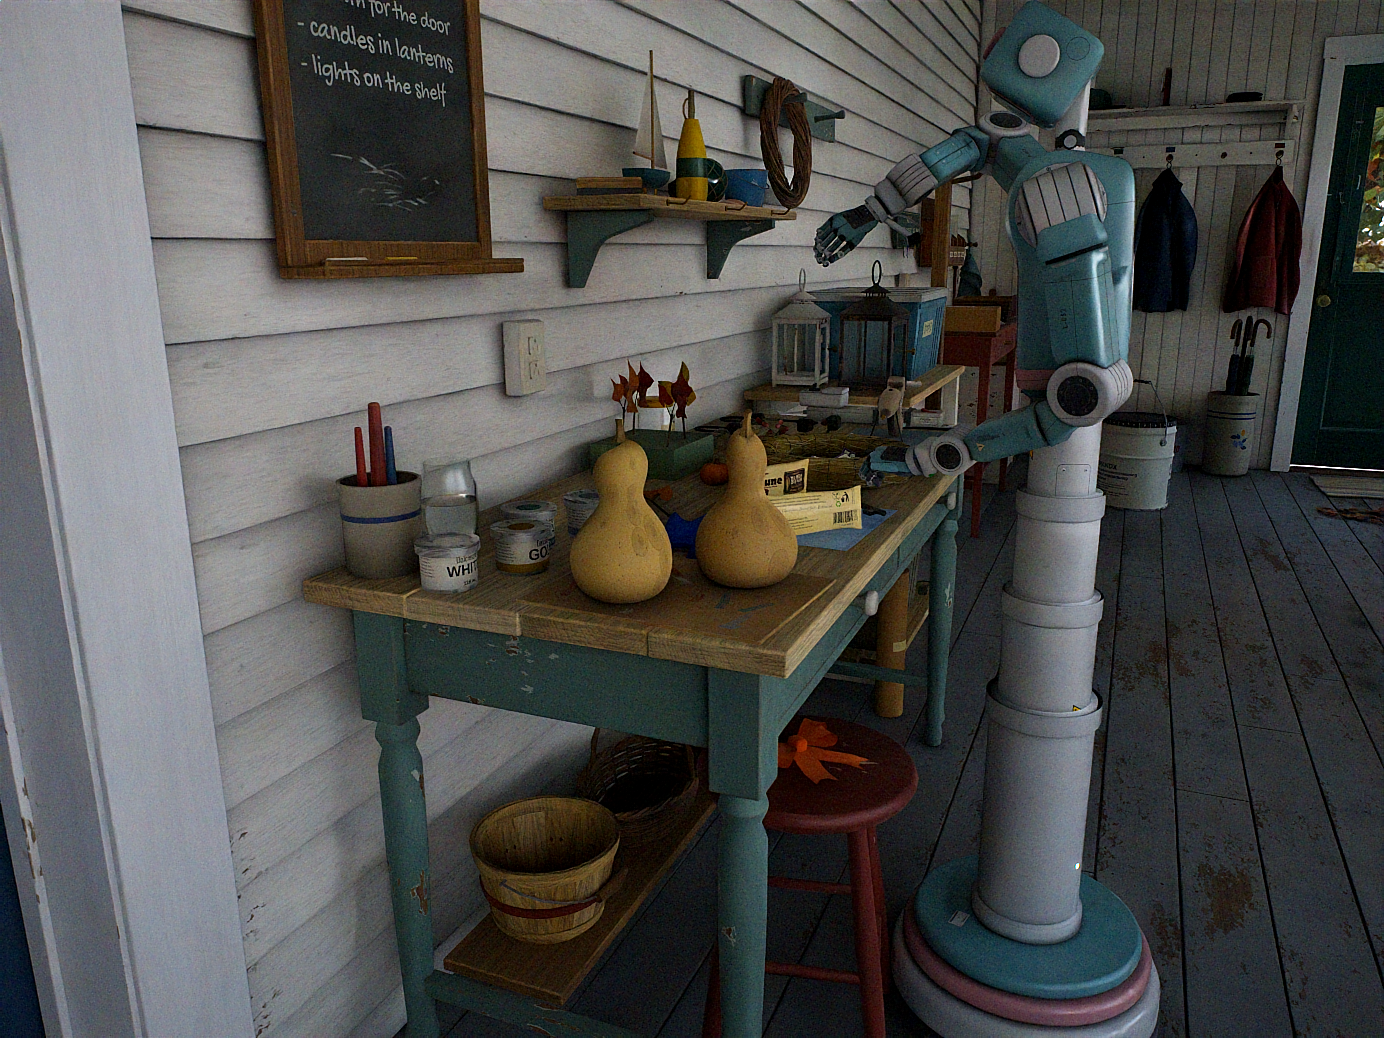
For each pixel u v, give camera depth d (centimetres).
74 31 94.4
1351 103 513.9
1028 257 130.4
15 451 97.5
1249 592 355.7
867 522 150.2
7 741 107.0
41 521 98.3
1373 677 284.4
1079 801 148.5
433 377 150.4
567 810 160.1
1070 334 122.4
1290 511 465.9
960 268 551.7
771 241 279.1
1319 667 291.4
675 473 179.0
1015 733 146.9
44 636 102.2
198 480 114.5
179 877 114.1
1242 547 411.4
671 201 174.8
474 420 161.5
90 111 96.5
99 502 101.1
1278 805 219.0
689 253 232.6
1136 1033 145.8
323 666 134.3
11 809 109.5
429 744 157.4
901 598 254.1
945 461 139.5
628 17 196.4
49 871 111.3
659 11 205.7
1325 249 532.2
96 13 96.1
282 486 125.4
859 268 369.4
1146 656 300.2
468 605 116.1
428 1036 145.1
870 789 136.3
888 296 274.5
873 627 276.5
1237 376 522.8
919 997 153.3
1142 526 442.0
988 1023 145.5
